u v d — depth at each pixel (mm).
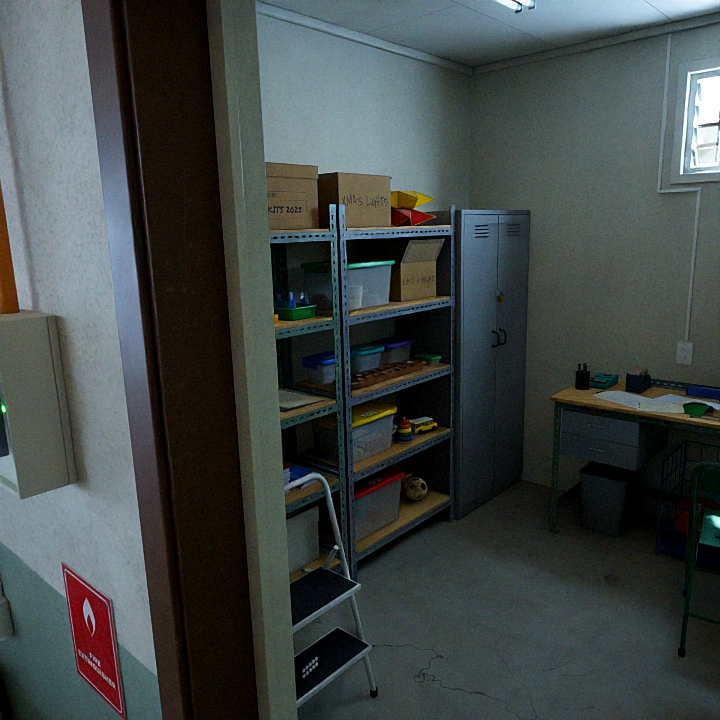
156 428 680
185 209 662
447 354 3530
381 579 3105
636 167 3422
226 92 653
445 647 2590
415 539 3492
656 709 2230
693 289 3340
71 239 758
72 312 793
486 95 3939
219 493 743
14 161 831
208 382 711
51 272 814
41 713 1218
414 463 3844
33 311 867
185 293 675
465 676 2420
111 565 854
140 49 605
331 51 3083
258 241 722
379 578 3114
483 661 2501
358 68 3236
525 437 4191
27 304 890
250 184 704
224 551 759
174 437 687
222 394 728
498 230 3608
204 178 675
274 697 819
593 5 2880
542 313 3948
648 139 3357
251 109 692
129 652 867
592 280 3697
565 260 3786
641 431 3121
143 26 604
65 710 1111
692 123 3244
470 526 3624
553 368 3965
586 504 3521
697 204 3245
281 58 2861
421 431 3469
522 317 3959
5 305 845
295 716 873
